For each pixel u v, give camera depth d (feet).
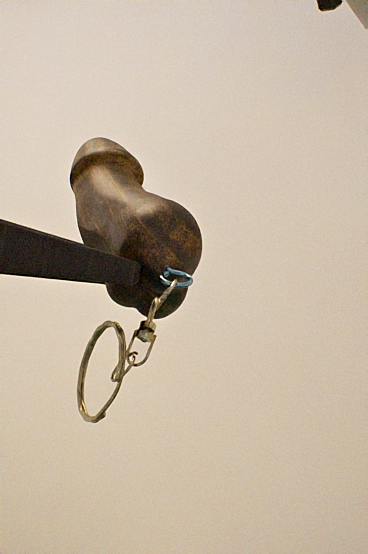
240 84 5.133
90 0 4.865
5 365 4.548
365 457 5.211
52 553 4.550
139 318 4.812
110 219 1.615
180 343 4.880
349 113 5.365
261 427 5.002
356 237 5.311
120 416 4.731
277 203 5.151
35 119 4.706
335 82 5.350
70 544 4.585
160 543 4.748
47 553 4.542
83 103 4.804
